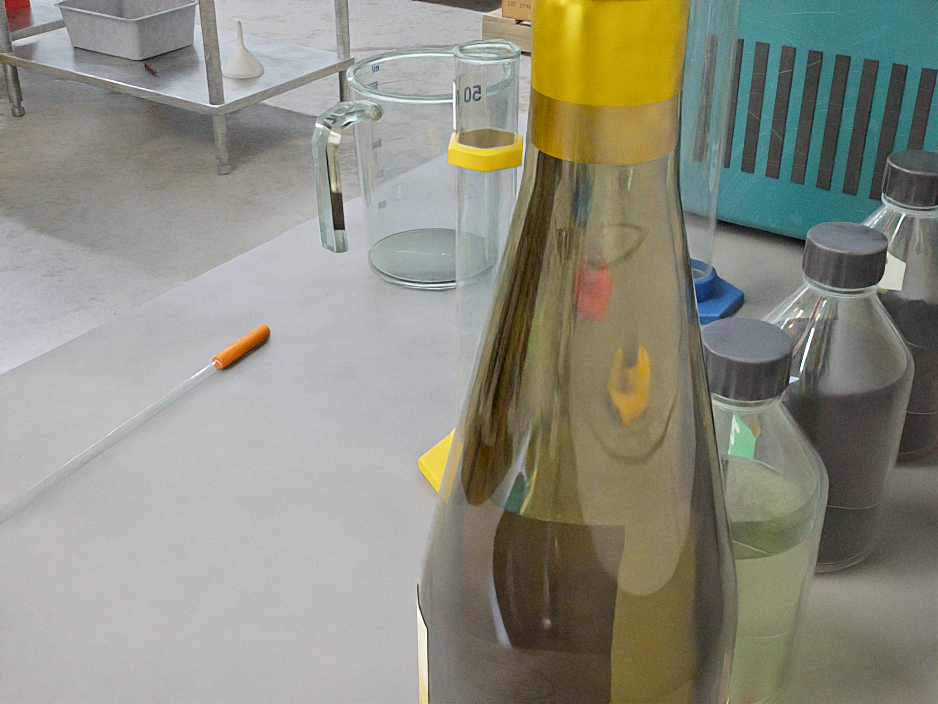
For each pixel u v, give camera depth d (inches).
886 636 18.28
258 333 25.95
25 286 109.12
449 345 26.06
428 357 25.61
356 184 130.68
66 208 124.75
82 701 17.12
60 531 20.46
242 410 23.78
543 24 9.09
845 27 26.81
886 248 17.58
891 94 26.82
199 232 119.57
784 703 17.10
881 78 26.82
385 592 19.12
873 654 17.95
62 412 23.71
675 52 9.10
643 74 9.00
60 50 146.99
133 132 144.99
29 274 111.27
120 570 19.58
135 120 148.79
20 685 17.39
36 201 126.34
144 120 148.80
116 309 105.28
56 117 149.68
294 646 18.07
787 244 30.63
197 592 19.12
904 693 17.28
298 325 26.84
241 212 123.95
